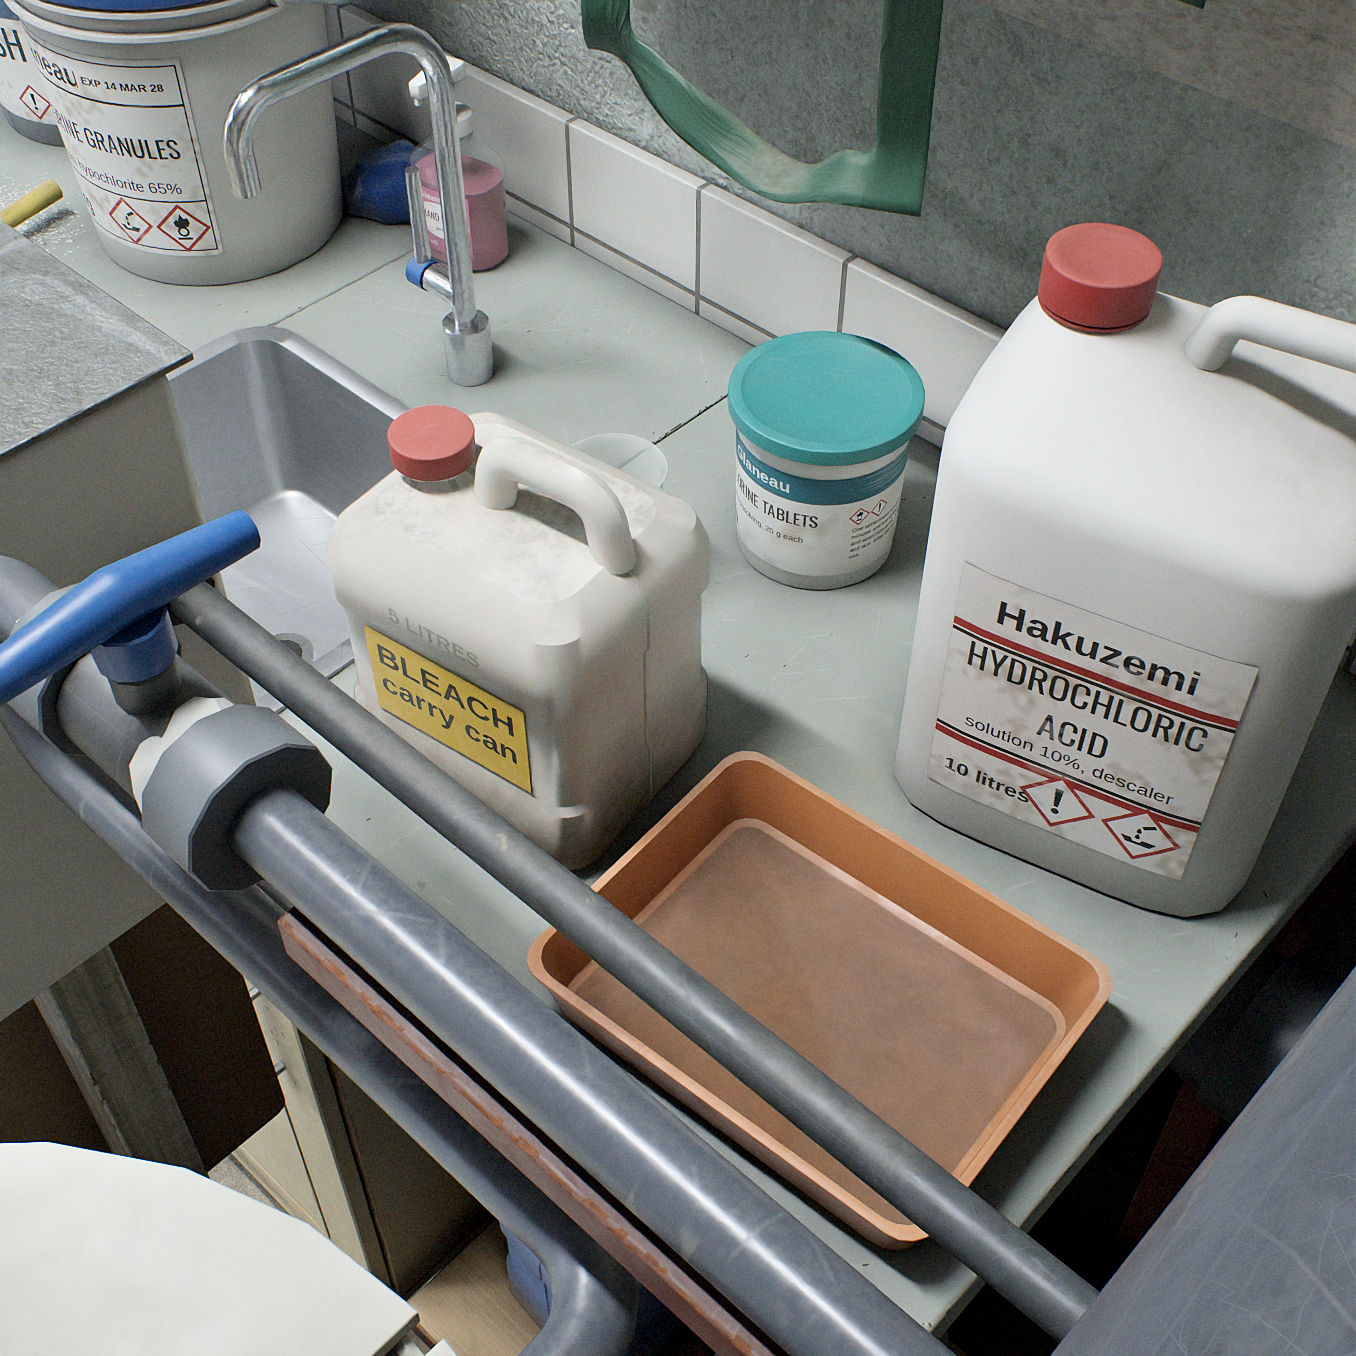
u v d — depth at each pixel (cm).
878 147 102.4
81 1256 56.8
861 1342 37.7
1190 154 103.6
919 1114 91.9
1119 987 97.9
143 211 140.1
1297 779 108.5
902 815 106.5
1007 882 103.0
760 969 98.2
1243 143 100.7
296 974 54.8
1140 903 101.1
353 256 148.8
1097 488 83.9
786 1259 39.0
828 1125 56.1
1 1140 104.6
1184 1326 26.3
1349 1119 28.5
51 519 68.5
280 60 134.5
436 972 44.3
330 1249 57.0
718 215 134.1
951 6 109.9
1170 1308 26.8
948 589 92.7
